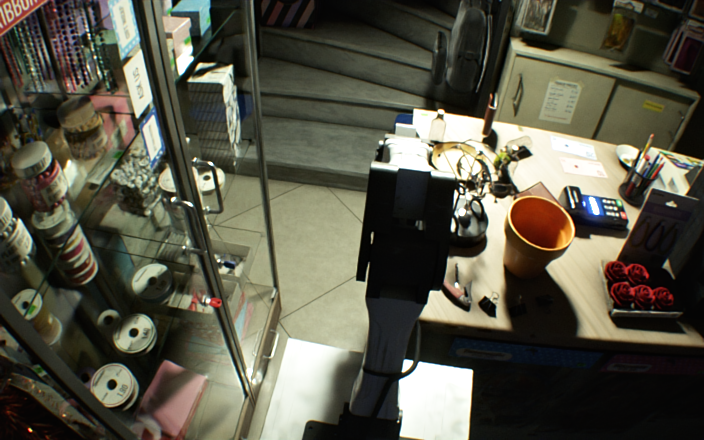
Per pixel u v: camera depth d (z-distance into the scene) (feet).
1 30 1.071
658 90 5.633
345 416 2.005
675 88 5.509
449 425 2.391
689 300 2.840
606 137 6.410
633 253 3.147
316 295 6.452
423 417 2.423
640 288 2.910
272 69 8.305
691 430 4.165
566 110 6.187
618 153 4.019
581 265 3.183
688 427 4.100
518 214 3.075
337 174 7.637
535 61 5.760
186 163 2.597
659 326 2.824
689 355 2.999
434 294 2.996
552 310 2.925
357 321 6.200
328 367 2.612
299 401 2.467
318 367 2.610
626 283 2.914
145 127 2.099
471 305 2.945
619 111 6.044
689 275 2.889
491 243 3.298
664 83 5.561
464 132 4.163
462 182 3.714
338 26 8.168
